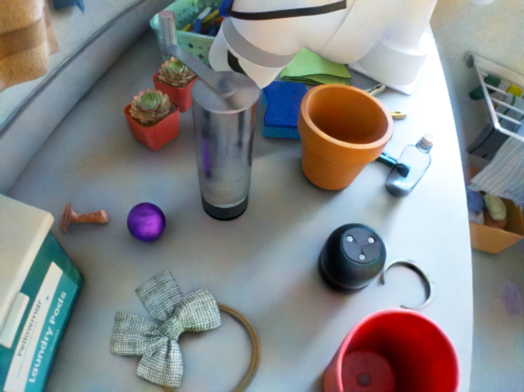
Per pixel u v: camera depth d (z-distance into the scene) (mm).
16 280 194
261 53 280
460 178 475
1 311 177
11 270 196
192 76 459
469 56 1106
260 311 330
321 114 424
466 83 1212
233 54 290
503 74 1108
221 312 324
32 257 211
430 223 419
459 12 998
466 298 358
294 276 357
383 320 255
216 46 314
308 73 548
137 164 420
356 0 237
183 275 342
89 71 481
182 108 476
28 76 266
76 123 451
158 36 494
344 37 250
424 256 388
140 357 284
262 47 273
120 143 437
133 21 554
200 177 340
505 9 920
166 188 404
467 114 1323
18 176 382
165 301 319
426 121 545
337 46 258
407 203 434
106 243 350
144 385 268
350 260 306
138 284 328
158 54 571
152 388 268
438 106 578
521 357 1139
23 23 228
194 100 259
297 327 324
